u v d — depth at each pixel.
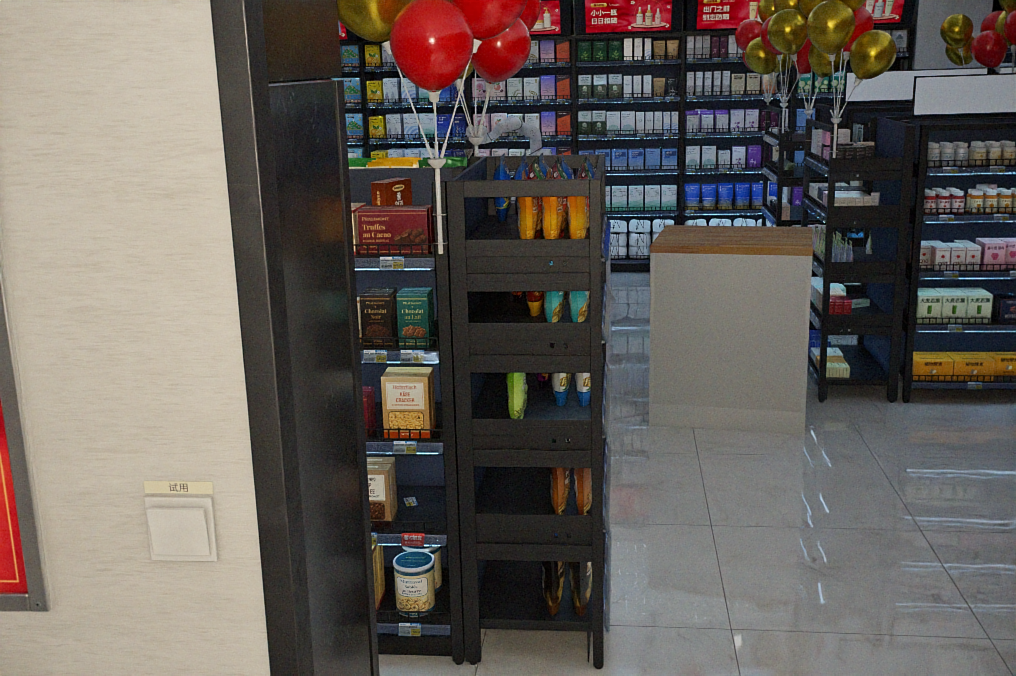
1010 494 4.522
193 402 1.309
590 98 9.002
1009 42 6.977
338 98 1.859
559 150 9.151
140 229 1.261
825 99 9.192
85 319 1.296
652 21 8.751
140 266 1.273
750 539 4.154
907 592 3.727
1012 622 3.525
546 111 9.447
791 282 5.109
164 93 1.219
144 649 1.400
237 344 1.285
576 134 9.384
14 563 1.378
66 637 1.407
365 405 3.192
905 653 3.355
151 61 1.212
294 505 1.347
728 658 3.345
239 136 1.210
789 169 7.314
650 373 5.396
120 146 1.239
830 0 5.092
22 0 1.210
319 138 1.742
